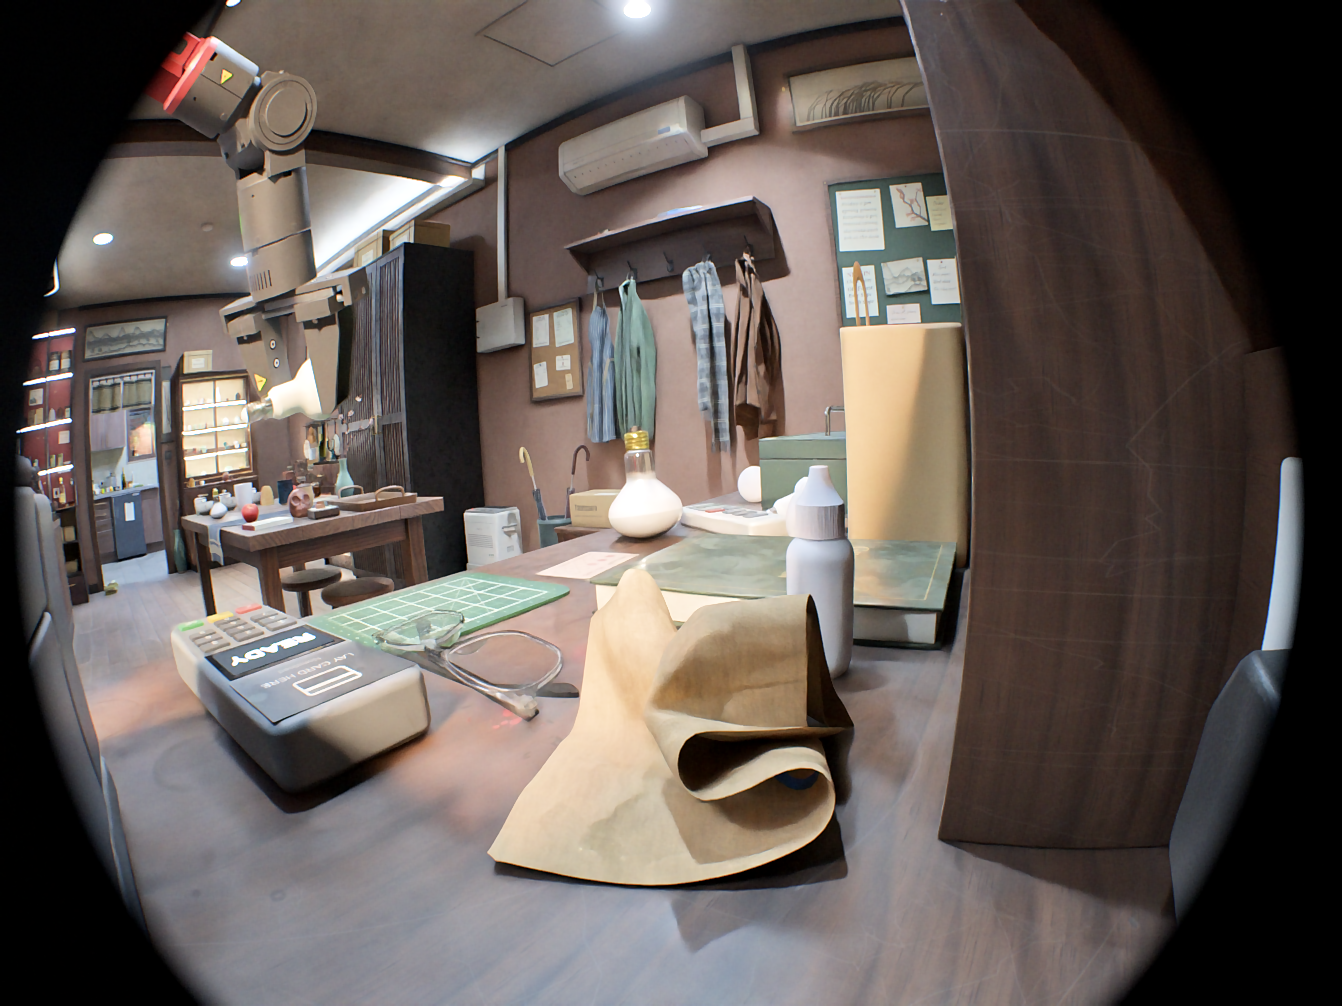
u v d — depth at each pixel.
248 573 4.565
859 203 2.347
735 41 2.408
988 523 0.132
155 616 3.125
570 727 0.245
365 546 1.754
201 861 0.124
